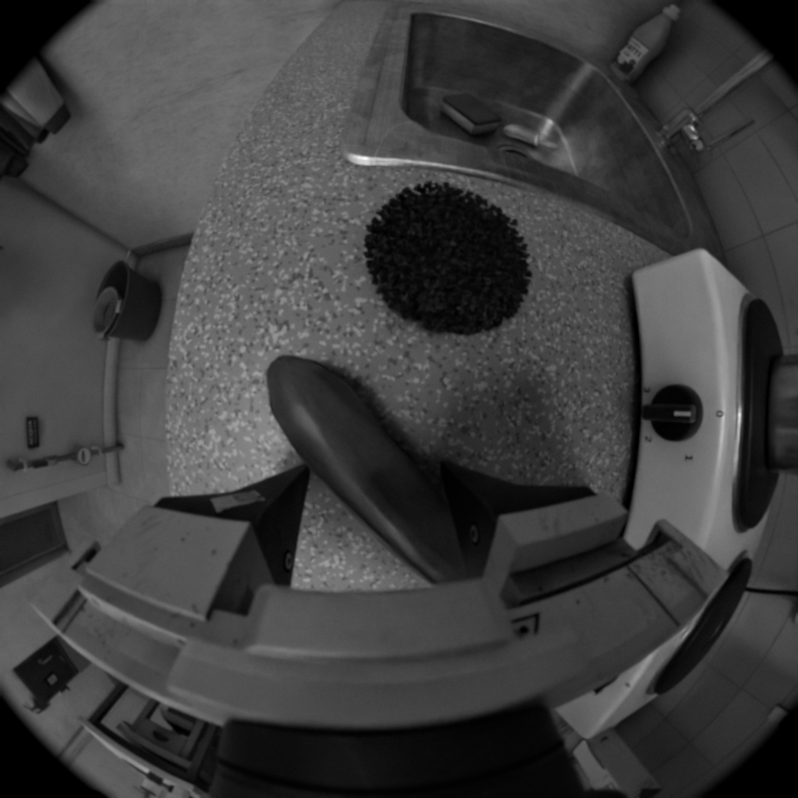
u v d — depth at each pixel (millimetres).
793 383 54
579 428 143
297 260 130
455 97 289
